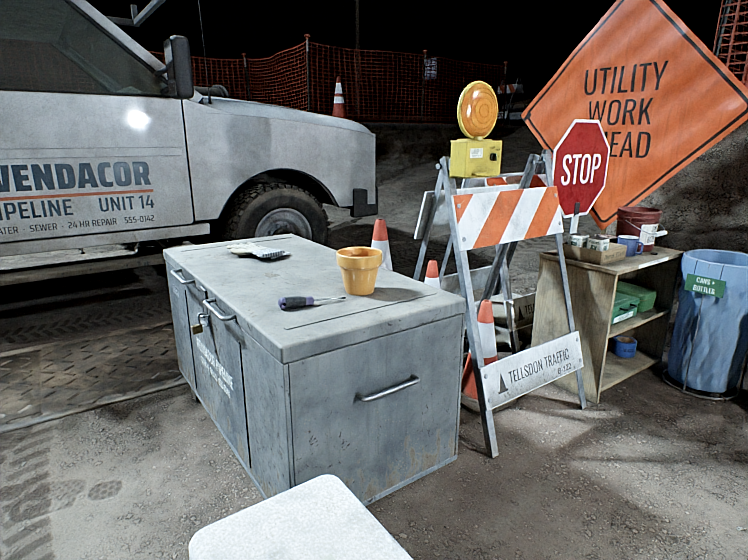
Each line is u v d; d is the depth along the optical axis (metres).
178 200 3.064
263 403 1.302
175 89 2.637
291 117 3.399
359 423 1.324
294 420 1.194
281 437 1.227
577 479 1.665
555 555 1.364
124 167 2.845
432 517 1.497
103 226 2.855
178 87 2.631
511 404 2.120
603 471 1.705
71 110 2.634
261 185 3.519
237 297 1.458
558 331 2.229
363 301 1.426
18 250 2.652
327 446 1.277
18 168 2.559
